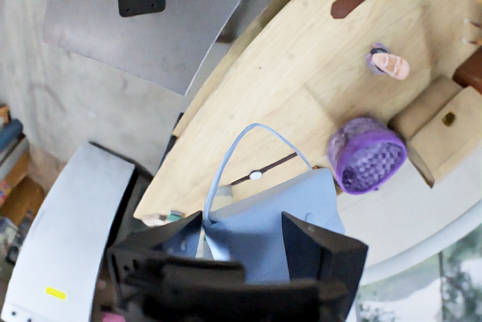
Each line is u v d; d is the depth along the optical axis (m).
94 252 0.897
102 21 0.158
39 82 0.842
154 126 1.320
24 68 0.697
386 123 0.313
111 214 1.154
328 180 0.190
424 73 0.195
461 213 0.163
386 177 0.322
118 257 0.055
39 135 1.258
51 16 0.120
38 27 0.522
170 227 0.089
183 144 0.367
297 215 0.141
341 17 0.168
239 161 0.410
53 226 0.774
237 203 0.153
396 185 0.382
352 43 0.198
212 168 0.427
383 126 0.266
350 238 0.063
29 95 0.893
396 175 0.392
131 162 1.634
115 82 1.006
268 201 0.133
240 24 0.793
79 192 1.054
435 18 0.098
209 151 0.384
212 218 0.122
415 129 0.236
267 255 0.112
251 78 0.262
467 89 0.109
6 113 0.892
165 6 0.160
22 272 0.439
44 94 0.937
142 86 1.057
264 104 0.298
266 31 0.204
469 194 0.153
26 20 0.432
